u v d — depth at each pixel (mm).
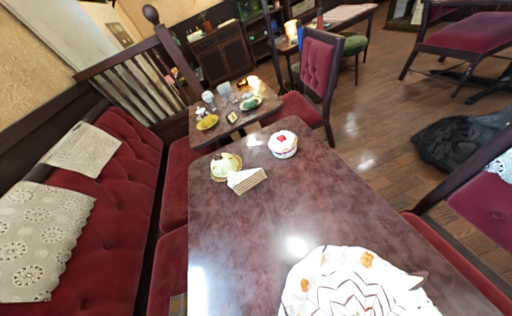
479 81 1295
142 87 1179
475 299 290
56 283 498
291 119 786
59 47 1001
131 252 727
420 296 251
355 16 1664
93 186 735
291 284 311
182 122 1442
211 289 431
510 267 697
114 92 1233
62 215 586
